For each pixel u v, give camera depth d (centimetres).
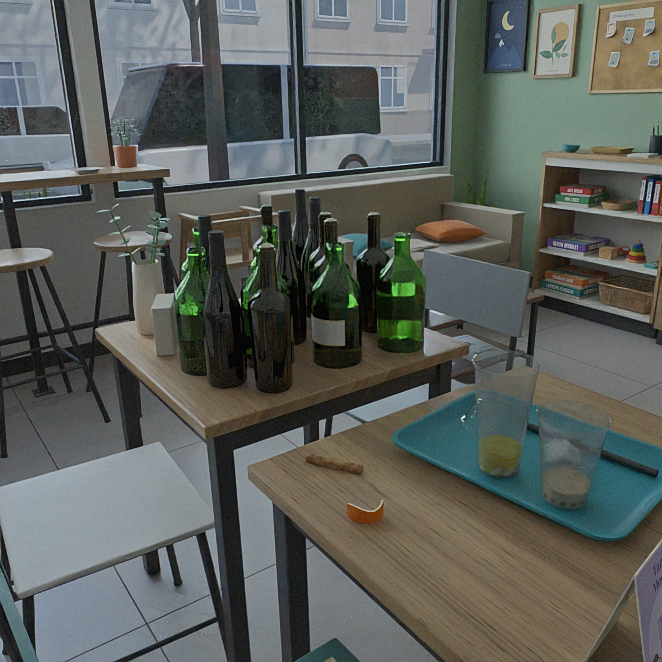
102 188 322.0
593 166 352.6
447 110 446.3
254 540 195.8
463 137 455.6
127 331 156.6
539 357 329.2
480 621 67.2
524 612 68.3
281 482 92.9
